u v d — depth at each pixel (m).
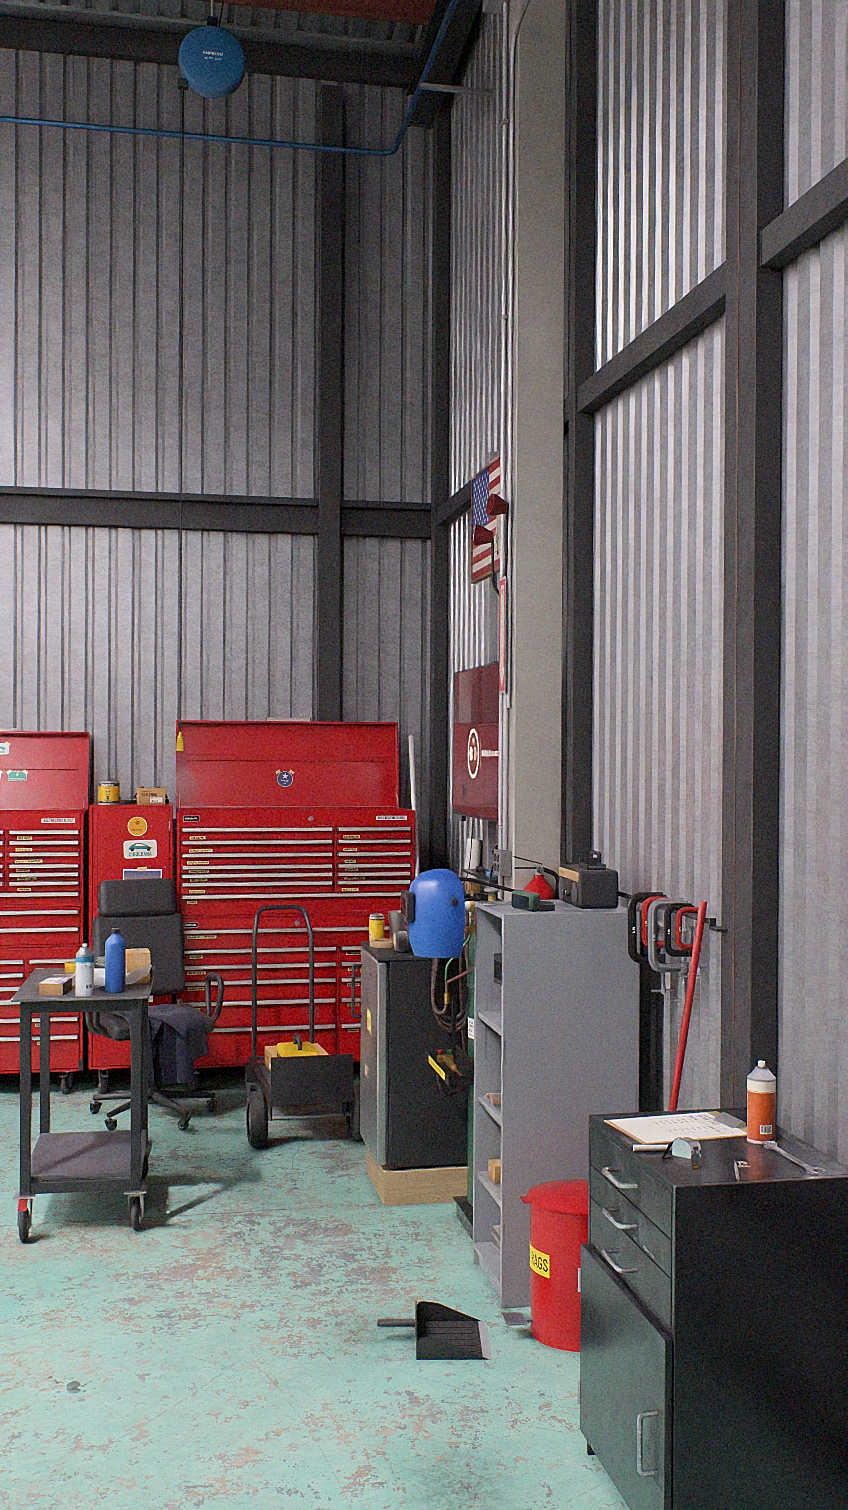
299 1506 3.382
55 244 7.995
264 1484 3.483
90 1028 6.869
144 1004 5.909
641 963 4.585
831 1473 3.114
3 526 7.951
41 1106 5.844
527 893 4.673
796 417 3.775
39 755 7.920
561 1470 3.559
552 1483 3.495
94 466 8.051
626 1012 4.671
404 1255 5.074
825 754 3.604
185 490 8.165
